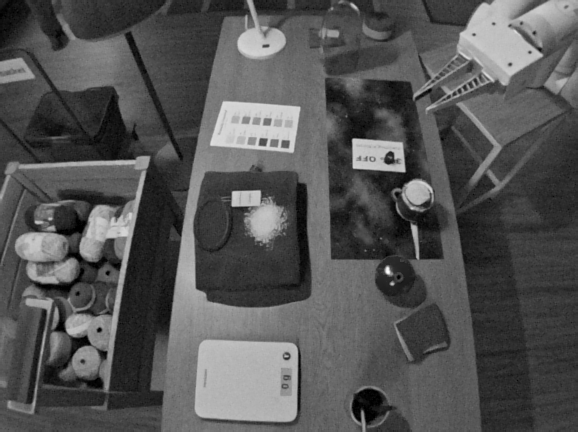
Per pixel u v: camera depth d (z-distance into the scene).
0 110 2.146
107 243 1.065
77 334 0.962
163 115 1.550
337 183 0.972
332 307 0.832
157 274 1.126
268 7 2.520
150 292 1.064
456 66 0.511
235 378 0.746
